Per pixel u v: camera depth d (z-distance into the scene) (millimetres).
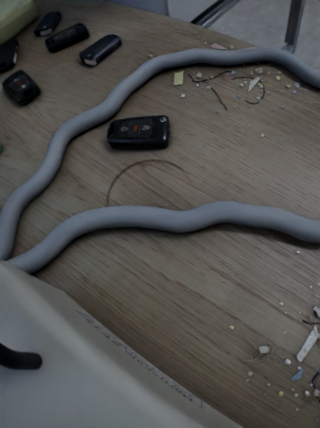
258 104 383
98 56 446
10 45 493
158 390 168
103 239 333
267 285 290
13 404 154
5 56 482
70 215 351
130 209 320
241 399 249
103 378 157
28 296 184
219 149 362
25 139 411
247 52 399
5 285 187
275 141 357
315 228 285
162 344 280
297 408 237
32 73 473
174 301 296
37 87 436
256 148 356
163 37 466
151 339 284
